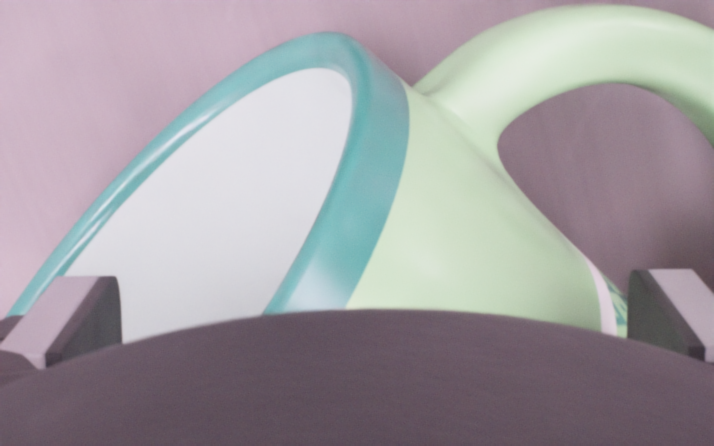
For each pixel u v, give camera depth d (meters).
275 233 0.247
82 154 0.251
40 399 0.060
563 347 0.061
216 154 0.240
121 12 0.239
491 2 0.236
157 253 0.248
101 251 0.246
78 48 0.242
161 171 0.243
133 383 0.058
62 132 0.249
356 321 0.062
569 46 0.215
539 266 0.196
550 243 0.203
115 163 0.251
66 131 0.249
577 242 0.253
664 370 0.061
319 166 0.237
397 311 0.064
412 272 0.178
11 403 0.061
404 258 0.178
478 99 0.212
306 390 0.054
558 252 0.203
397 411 0.051
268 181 0.242
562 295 0.196
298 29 0.239
